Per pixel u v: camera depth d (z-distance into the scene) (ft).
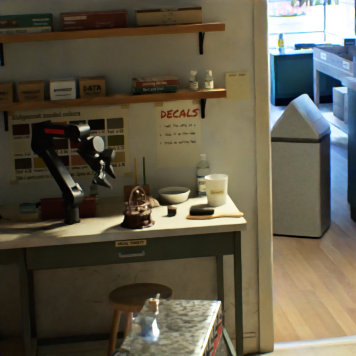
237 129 14.994
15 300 15.061
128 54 14.575
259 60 14.777
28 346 13.273
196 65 14.732
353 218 22.735
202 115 14.853
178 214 13.762
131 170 14.908
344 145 31.179
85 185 14.863
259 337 15.627
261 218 15.244
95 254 13.089
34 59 14.418
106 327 15.323
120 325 15.346
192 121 14.879
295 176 21.400
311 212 21.414
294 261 20.085
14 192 14.748
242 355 13.682
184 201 14.421
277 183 21.592
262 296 15.486
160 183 15.002
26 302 13.155
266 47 14.754
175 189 14.731
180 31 14.043
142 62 14.623
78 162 14.776
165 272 15.276
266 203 15.209
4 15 14.247
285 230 21.729
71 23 13.943
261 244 15.323
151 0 14.469
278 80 38.979
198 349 8.485
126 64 14.599
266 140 15.022
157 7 14.499
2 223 13.700
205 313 9.308
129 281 15.231
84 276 15.126
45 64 14.451
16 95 14.483
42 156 13.635
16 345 14.714
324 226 21.804
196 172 15.040
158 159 14.923
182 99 14.230
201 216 13.463
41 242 12.917
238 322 13.584
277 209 21.708
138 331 8.940
